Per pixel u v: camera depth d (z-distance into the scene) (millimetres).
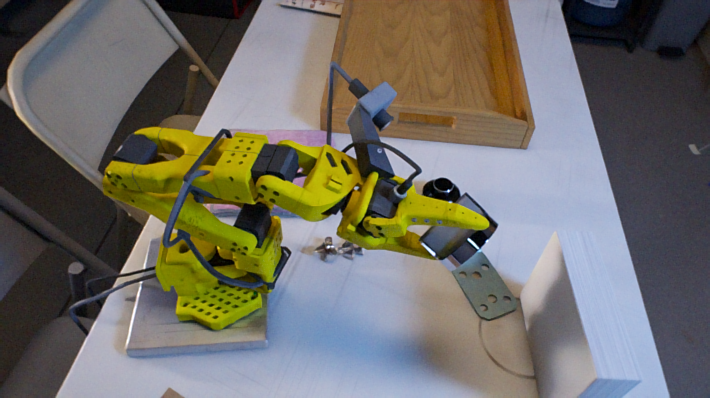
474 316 558
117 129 1846
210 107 784
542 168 716
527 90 762
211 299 524
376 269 595
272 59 875
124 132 1836
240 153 393
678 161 1817
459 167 712
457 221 367
